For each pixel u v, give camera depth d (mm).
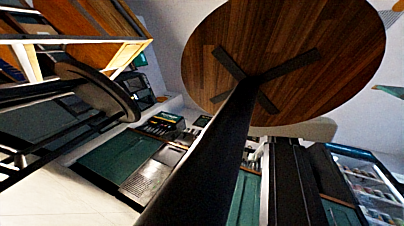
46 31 1141
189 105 3573
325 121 724
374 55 259
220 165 121
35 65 470
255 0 265
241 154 152
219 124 178
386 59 1421
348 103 1922
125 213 902
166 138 2163
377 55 257
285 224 504
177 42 2249
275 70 349
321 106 383
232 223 1003
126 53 730
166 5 1867
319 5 237
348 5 225
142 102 2625
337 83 321
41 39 366
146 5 1976
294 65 322
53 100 1202
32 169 220
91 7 519
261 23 290
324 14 243
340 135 2405
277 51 319
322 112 396
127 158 1542
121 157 1554
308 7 244
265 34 302
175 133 2421
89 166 1434
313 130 788
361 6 220
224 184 110
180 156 1569
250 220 1026
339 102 354
